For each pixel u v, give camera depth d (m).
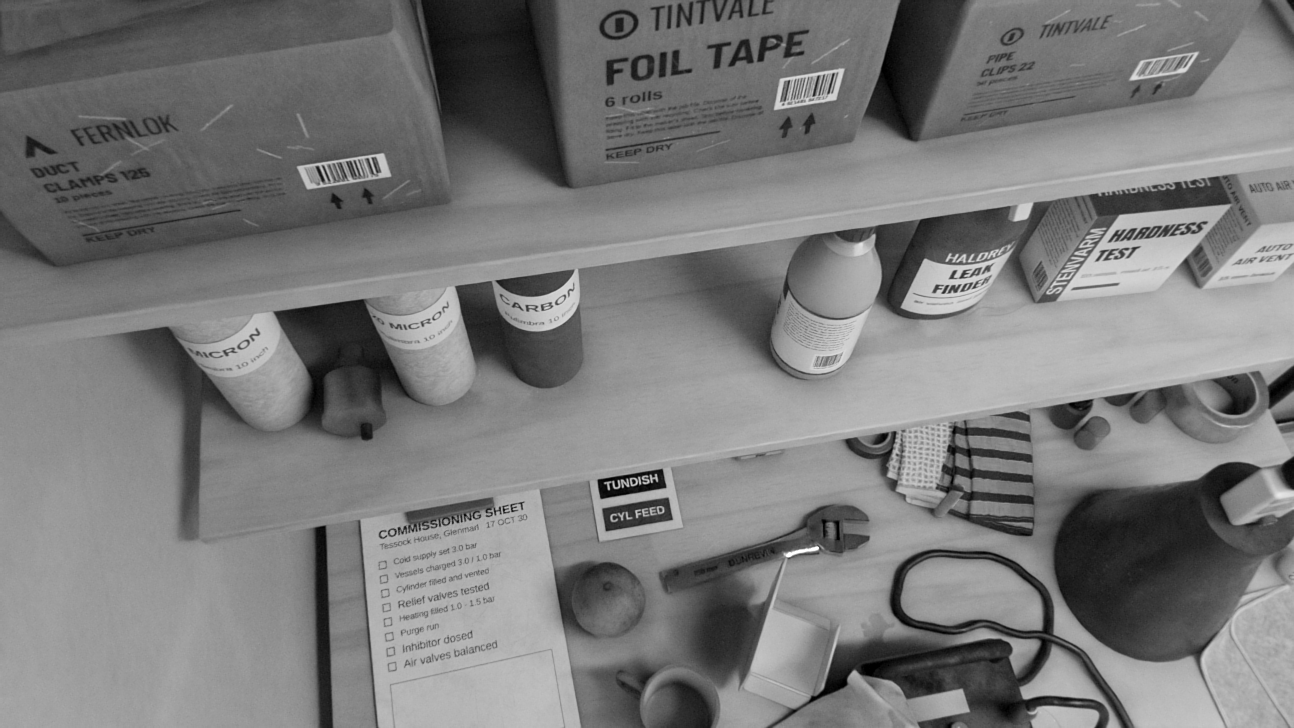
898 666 0.973
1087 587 1.123
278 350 0.743
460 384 0.814
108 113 0.429
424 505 0.796
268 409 0.780
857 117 0.535
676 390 0.837
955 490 1.139
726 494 1.214
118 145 0.444
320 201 0.506
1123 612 1.092
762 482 1.222
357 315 0.866
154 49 0.424
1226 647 1.134
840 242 0.700
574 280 0.724
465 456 0.806
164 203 0.482
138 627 0.689
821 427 0.824
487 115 0.563
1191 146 0.561
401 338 0.724
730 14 0.448
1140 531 1.057
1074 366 0.855
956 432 1.218
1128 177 0.556
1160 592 1.047
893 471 1.214
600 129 0.497
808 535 1.178
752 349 0.857
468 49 0.586
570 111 0.481
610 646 1.126
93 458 0.661
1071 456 1.246
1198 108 0.575
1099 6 0.489
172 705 0.724
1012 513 1.193
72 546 0.614
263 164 0.474
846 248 0.701
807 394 0.838
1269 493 0.898
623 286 0.885
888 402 0.836
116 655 0.649
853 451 1.242
